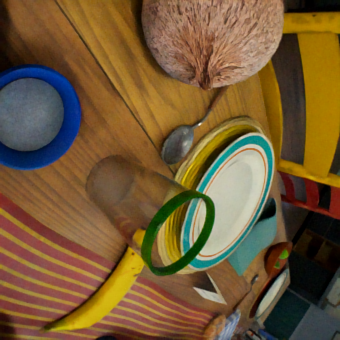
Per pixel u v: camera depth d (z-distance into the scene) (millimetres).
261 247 703
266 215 640
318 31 346
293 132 2557
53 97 186
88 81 224
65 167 239
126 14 222
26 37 176
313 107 494
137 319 420
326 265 4269
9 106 166
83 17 198
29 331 273
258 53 185
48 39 187
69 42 199
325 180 598
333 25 324
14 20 165
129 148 283
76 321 295
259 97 426
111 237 313
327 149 543
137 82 259
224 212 463
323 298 3495
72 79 213
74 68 211
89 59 216
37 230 238
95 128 246
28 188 221
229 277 645
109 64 231
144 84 265
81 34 203
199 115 340
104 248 312
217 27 165
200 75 180
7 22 163
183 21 168
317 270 3780
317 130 530
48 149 199
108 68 232
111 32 220
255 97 417
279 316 4126
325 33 346
